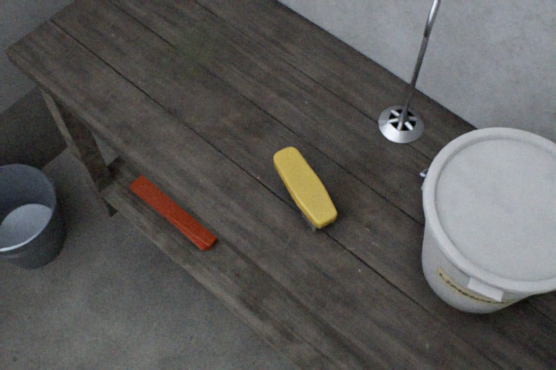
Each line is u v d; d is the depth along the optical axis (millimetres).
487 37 1083
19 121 1917
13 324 1865
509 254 882
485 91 1180
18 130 1937
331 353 1660
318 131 1257
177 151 1232
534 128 1153
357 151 1233
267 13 1420
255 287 1754
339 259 1119
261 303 1730
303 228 1150
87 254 1984
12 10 1637
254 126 1263
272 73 1331
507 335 1047
